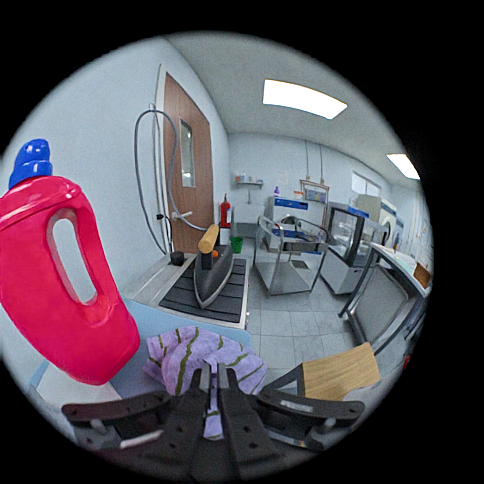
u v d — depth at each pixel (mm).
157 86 228
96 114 127
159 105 322
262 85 486
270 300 1372
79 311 82
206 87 668
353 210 1372
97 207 284
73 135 110
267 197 2667
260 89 577
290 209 2006
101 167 252
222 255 351
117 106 168
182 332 183
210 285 272
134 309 247
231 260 392
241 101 939
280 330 997
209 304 282
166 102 359
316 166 1852
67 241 209
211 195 1395
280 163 2179
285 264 1850
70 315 70
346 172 1500
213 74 413
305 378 179
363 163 1009
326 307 1079
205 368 74
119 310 131
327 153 1532
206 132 992
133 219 440
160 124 394
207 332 164
